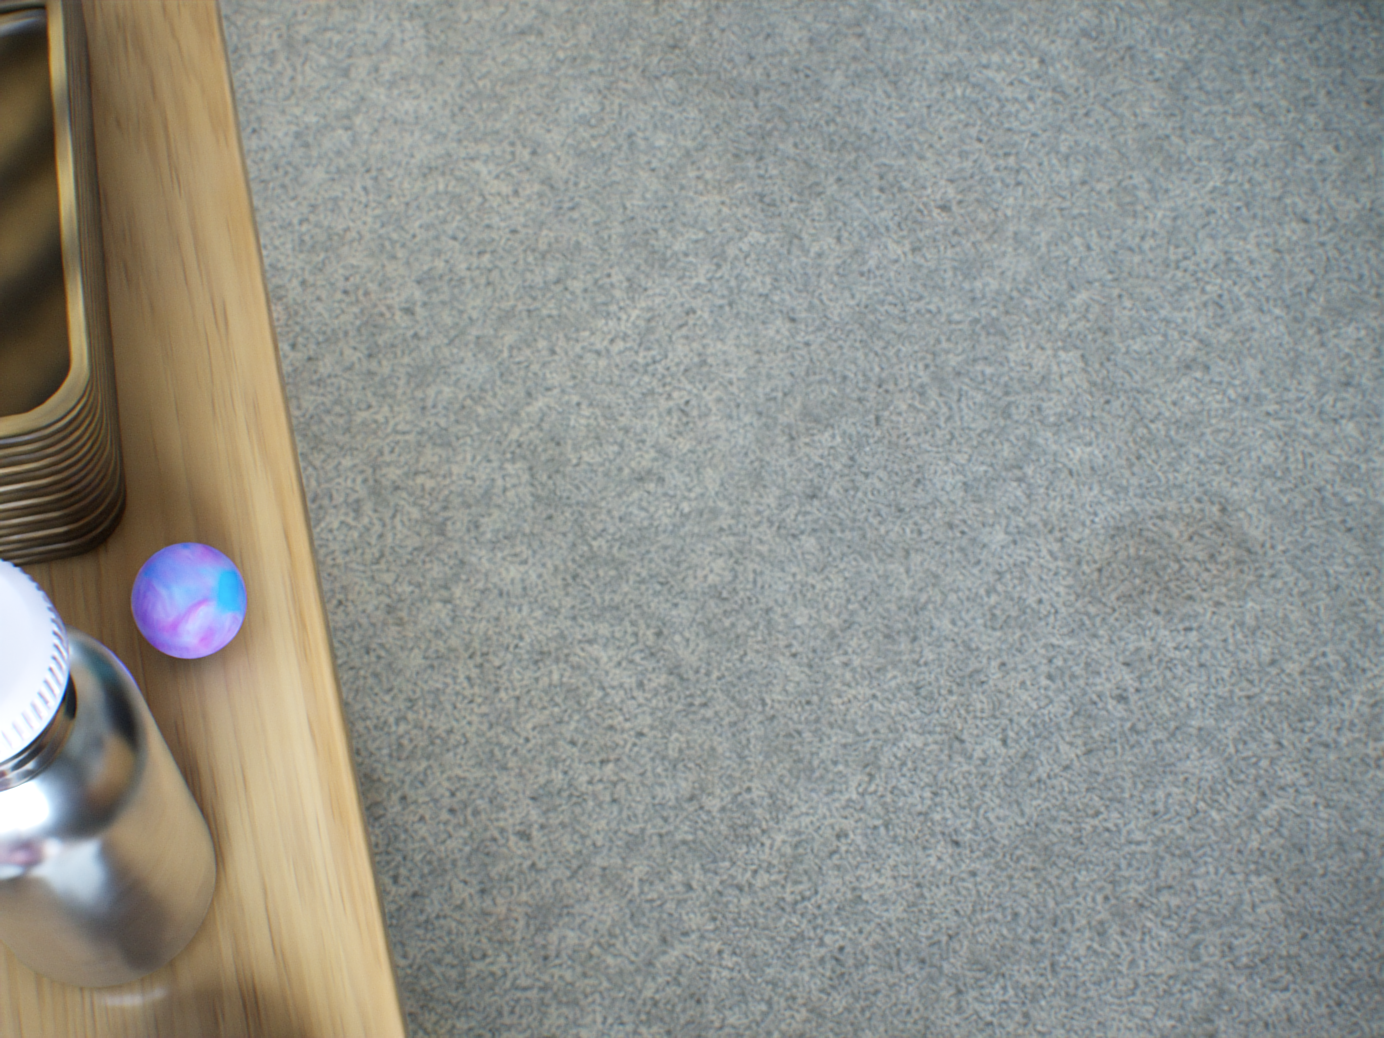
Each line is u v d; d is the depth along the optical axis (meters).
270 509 0.716
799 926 1.428
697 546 1.554
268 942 0.649
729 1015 1.400
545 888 1.436
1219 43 1.781
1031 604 1.540
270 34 1.758
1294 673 1.521
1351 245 1.691
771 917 1.431
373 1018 0.640
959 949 1.424
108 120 0.788
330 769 0.675
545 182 1.696
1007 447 1.598
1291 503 1.583
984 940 1.427
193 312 0.750
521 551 1.549
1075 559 1.557
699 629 1.525
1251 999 1.412
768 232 1.679
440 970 1.408
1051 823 1.466
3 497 0.650
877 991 1.409
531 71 1.746
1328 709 1.509
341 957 0.648
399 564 1.541
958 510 1.573
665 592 1.537
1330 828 1.468
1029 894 1.442
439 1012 1.395
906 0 1.791
